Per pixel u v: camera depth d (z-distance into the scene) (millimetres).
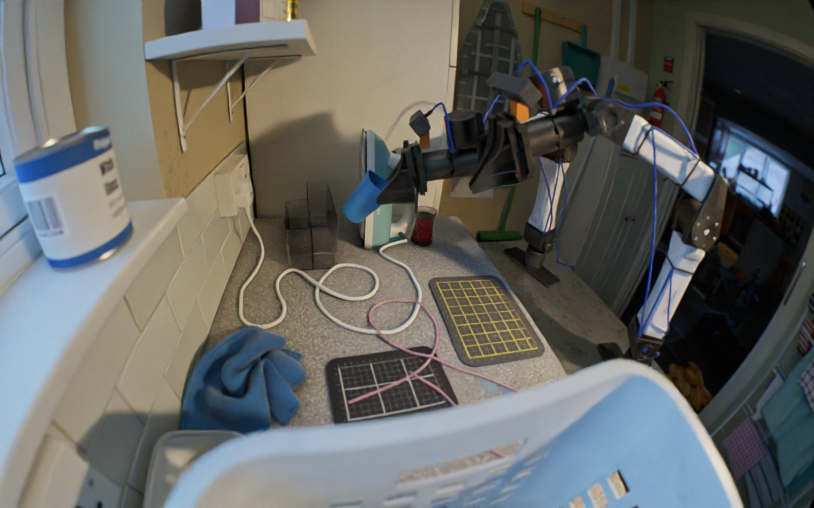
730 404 591
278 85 727
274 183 872
